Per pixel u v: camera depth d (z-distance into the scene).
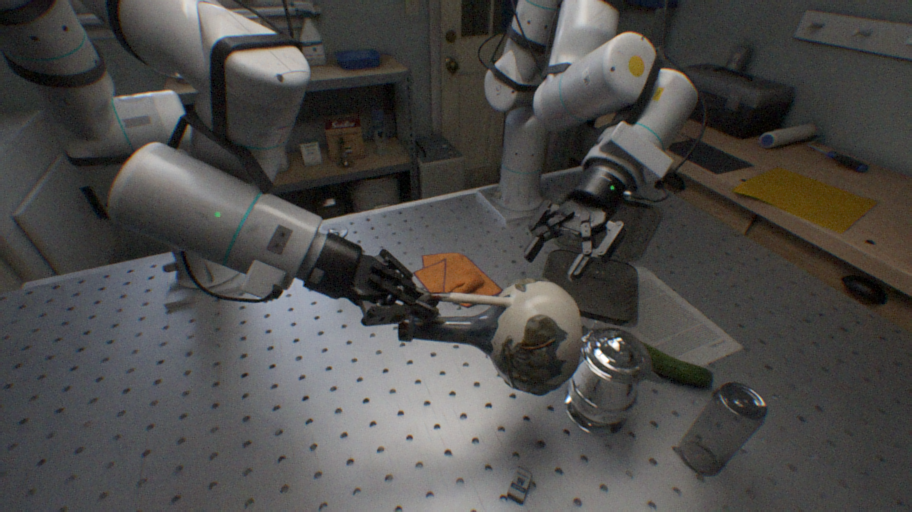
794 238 1.212
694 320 0.931
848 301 0.988
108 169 1.928
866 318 0.944
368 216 1.256
